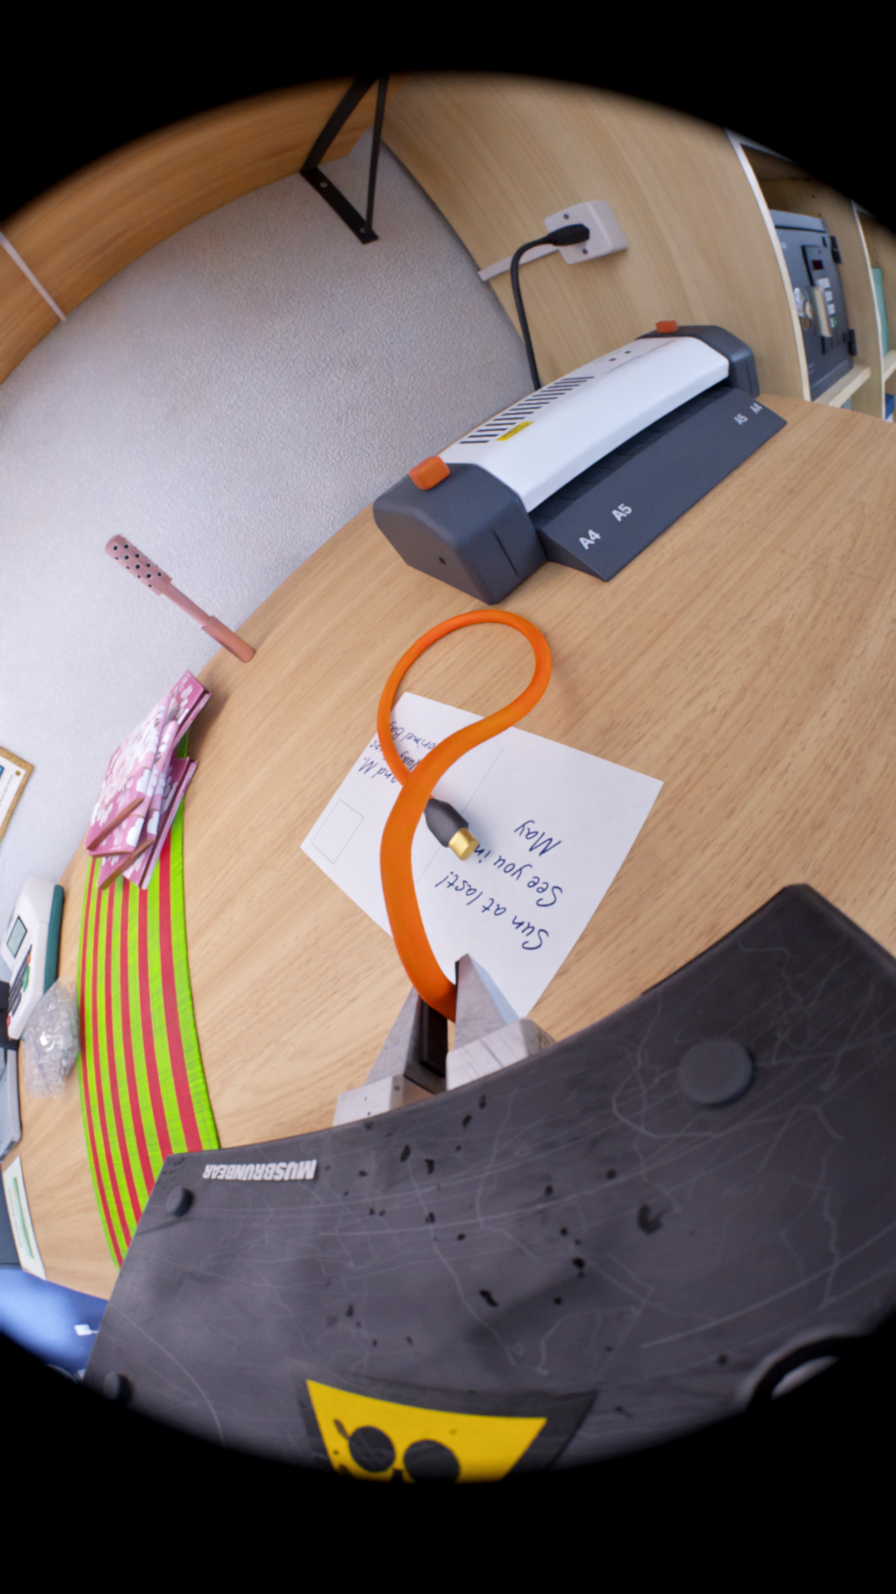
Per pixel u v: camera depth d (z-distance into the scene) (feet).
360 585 1.121
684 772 0.454
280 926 0.670
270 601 1.498
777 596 0.471
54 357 0.569
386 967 0.536
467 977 0.272
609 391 0.599
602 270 0.695
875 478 0.420
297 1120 0.475
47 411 0.690
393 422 1.371
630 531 0.642
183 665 1.576
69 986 1.098
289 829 0.772
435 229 0.785
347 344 1.071
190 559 1.344
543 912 0.466
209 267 0.624
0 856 1.454
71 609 1.177
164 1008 0.728
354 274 0.860
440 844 0.584
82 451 0.866
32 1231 0.601
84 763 1.536
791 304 0.400
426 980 0.269
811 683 0.401
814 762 0.368
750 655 0.464
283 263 0.728
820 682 0.394
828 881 0.312
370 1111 0.192
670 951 0.376
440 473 0.618
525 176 0.417
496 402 1.474
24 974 1.118
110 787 1.084
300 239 0.671
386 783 0.692
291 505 1.417
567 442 0.612
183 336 0.784
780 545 0.498
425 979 0.269
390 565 1.089
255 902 0.730
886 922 0.256
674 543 0.617
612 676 0.566
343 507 1.522
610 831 0.469
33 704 1.262
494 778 0.589
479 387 1.397
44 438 0.747
